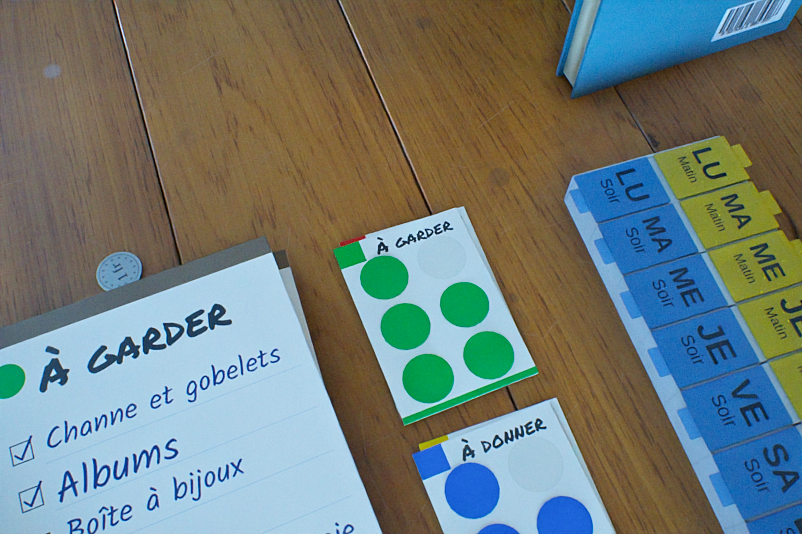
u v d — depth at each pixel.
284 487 0.322
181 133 0.432
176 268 0.367
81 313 0.357
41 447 0.329
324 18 0.471
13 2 0.475
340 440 0.331
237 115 0.438
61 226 0.404
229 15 0.471
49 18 0.469
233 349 0.349
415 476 0.349
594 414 0.362
